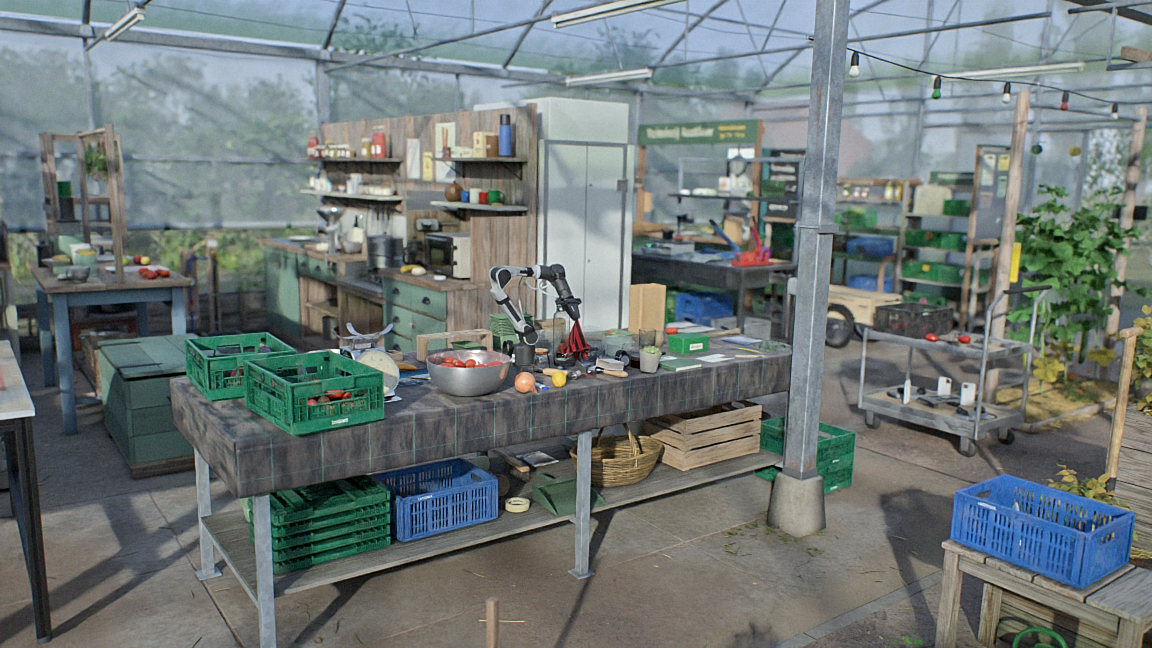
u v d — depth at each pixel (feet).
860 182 33.493
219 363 9.411
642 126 33.749
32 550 9.002
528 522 10.682
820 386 12.347
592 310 18.868
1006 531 8.414
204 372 9.496
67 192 21.582
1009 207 17.705
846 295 26.042
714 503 13.603
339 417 8.516
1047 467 15.674
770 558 11.679
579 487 10.867
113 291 16.418
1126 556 8.418
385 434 8.951
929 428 17.990
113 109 58.467
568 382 10.694
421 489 11.079
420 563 11.285
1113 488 10.526
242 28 25.018
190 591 10.395
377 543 9.778
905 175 87.352
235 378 9.688
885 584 10.997
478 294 17.144
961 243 29.463
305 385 8.268
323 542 9.446
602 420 10.690
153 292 16.836
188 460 14.518
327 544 9.419
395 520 10.109
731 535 12.401
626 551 11.796
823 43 11.450
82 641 9.266
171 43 24.216
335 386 8.442
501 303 11.216
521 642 9.441
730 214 30.411
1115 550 8.242
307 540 9.271
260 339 10.832
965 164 79.565
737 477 14.806
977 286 29.380
